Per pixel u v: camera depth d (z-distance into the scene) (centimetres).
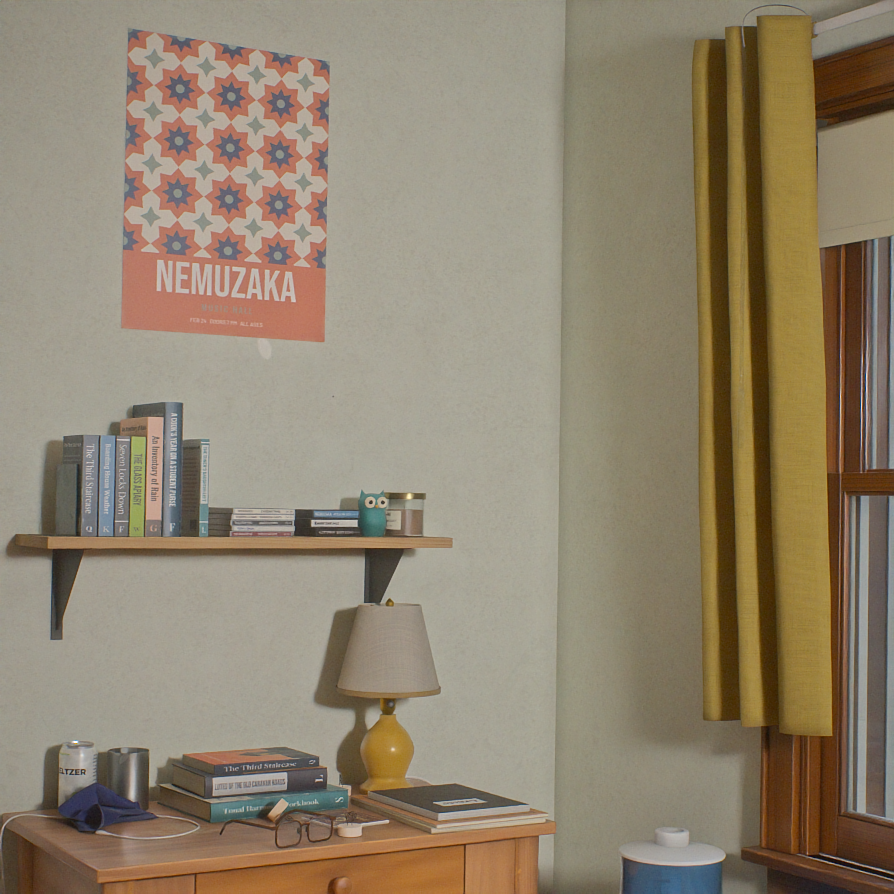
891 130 278.6
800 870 284.2
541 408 356.0
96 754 293.9
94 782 293.2
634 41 339.6
